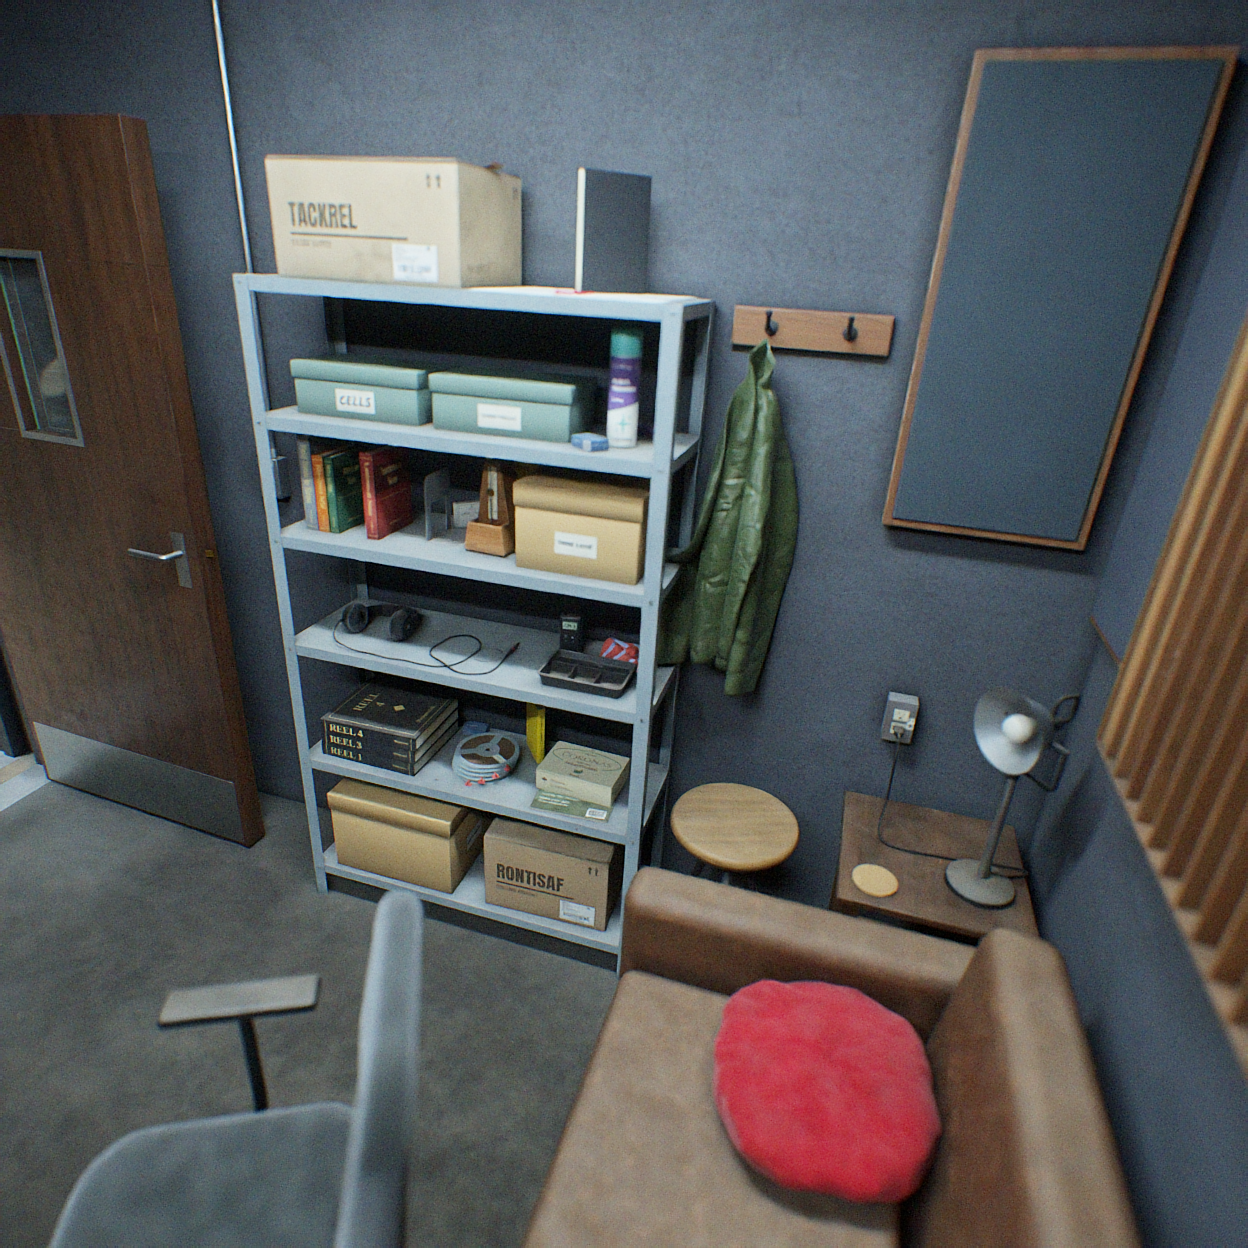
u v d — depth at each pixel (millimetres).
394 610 2268
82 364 2068
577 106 1721
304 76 1866
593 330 1896
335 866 2394
